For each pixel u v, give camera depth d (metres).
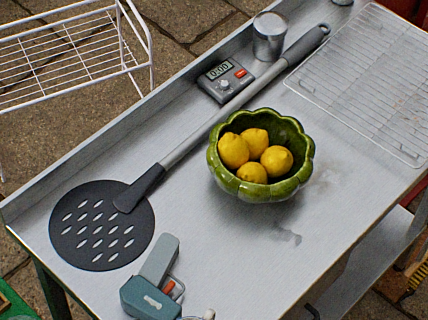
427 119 1.603
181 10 2.998
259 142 1.464
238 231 1.428
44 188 1.440
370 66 1.654
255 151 1.468
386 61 1.660
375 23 1.768
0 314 1.428
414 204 2.495
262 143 1.467
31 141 2.597
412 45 1.730
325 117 1.597
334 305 2.000
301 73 1.668
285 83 1.613
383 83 1.659
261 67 1.675
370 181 1.505
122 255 1.386
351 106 1.617
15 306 1.442
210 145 1.439
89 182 1.478
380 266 2.072
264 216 1.449
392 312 2.268
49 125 2.640
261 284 1.365
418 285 2.112
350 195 1.484
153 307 1.285
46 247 1.395
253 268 1.383
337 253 1.407
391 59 1.702
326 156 1.537
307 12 1.782
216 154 1.420
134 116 1.531
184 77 1.589
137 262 1.383
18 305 1.443
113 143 1.532
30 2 2.996
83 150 1.463
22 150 2.573
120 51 2.706
